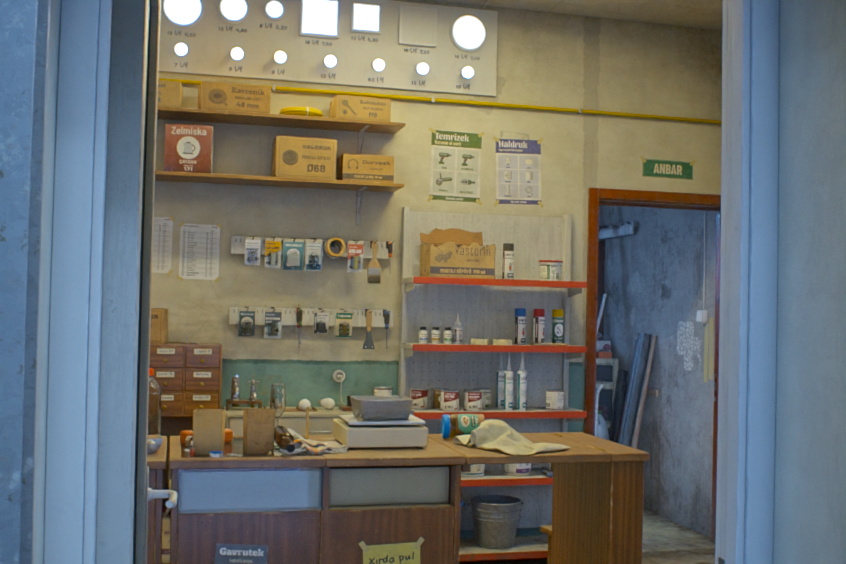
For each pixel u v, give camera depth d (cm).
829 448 131.4
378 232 561.6
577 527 391.6
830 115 133.1
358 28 556.2
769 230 143.8
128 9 131.3
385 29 563.2
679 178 608.8
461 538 569.8
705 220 656.8
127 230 130.7
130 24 131.3
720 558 148.2
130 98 131.1
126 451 130.1
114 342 130.0
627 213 772.0
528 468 552.4
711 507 639.4
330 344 553.5
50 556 118.6
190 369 504.9
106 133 123.5
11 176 89.5
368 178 536.7
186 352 504.4
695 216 670.4
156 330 503.1
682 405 680.3
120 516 129.7
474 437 369.7
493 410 550.3
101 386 129.5
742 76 143.9
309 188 552.5
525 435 409.0
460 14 574.4
